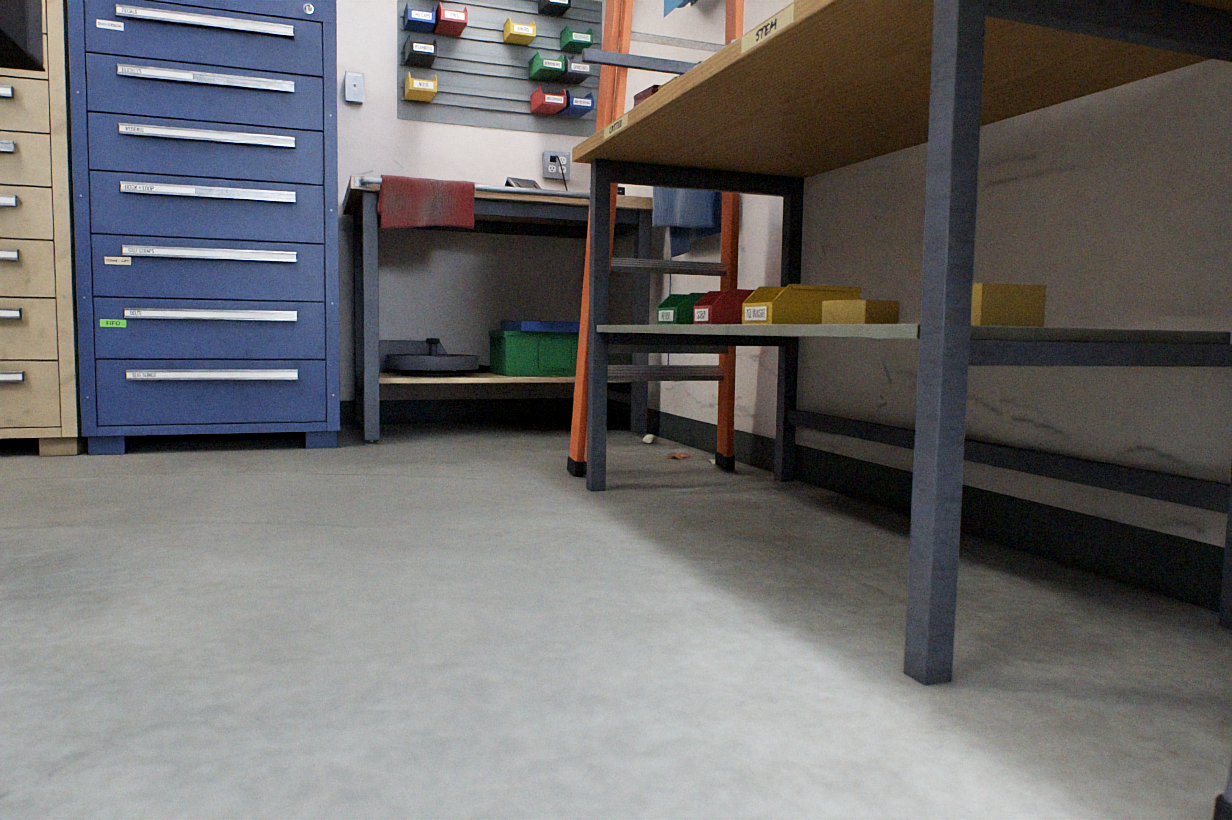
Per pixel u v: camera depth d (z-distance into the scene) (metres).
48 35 2.458
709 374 2.468
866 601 1.307
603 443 2.163
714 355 2.860
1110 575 1.449
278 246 2.721
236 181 2.663
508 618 1.204
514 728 0.871
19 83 2.446
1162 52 1.238
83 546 1.546
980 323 1.173
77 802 0.719
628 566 1.481
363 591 1.314
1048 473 1.513
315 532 1.685
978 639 1.149
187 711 0.895
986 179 1.705
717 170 2.210
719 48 2.312
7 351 2.493
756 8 2.561
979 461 1.669
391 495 2.067
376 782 0.762
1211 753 0.838
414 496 2.060
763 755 0.824
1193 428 1.310
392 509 1.909
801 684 0.993
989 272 1.701
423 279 3.603
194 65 2.595
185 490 2.083
